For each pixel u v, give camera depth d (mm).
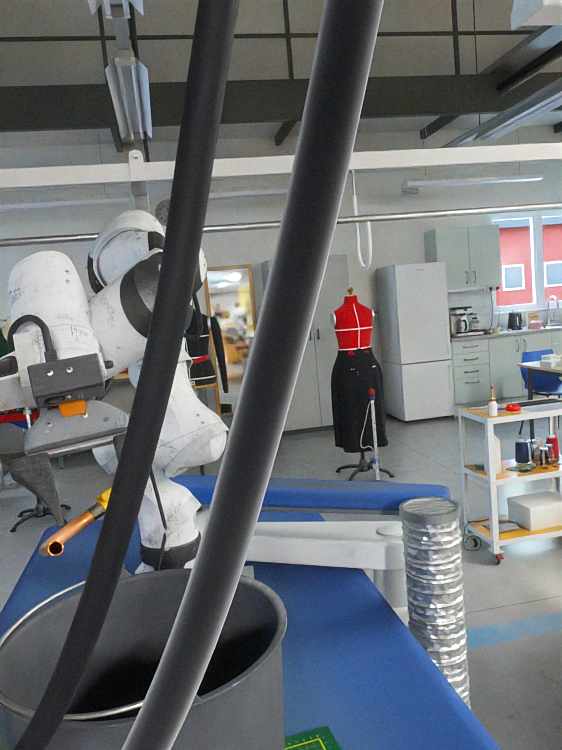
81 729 502
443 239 7275
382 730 860
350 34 114
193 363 4813
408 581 1143
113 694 769
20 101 5704
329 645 1082
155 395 145
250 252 7212
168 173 2149
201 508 1484
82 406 651
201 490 1419
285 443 6675
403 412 7094
